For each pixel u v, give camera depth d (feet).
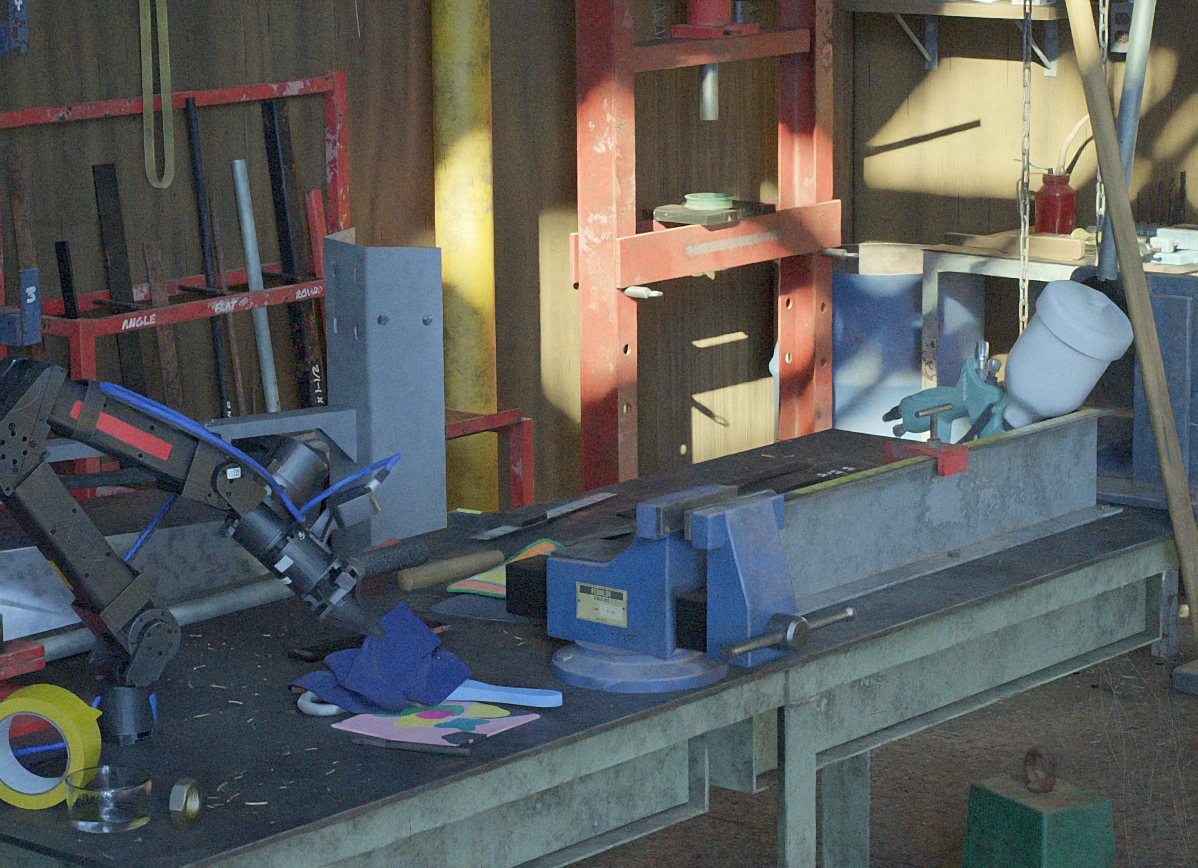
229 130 21.123
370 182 22.126
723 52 23.007
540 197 23.410
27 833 10.259
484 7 21.659
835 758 13.092
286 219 21.293
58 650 11.788
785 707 12.251
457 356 22.018
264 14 21.233
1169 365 14.461
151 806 10.509
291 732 11.289
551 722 11.368
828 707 13.088
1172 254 23.037
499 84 22.957
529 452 21.109
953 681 13.725
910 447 13.456
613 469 22.662
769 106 25.236
